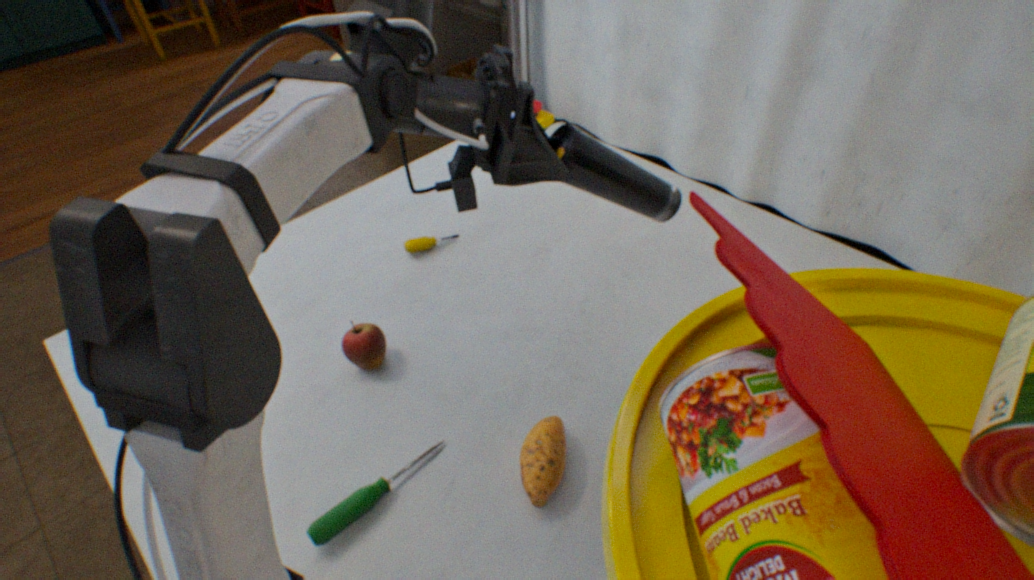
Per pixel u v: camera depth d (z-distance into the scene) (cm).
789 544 17.1
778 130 94.2
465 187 58.8
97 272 29.0
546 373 77.0
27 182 269.6
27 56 379.5
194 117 32.0
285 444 70.4
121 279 30.3
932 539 15.0
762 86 92.1
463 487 65.4
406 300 88.5
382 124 44.7
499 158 54.0
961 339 31.4
